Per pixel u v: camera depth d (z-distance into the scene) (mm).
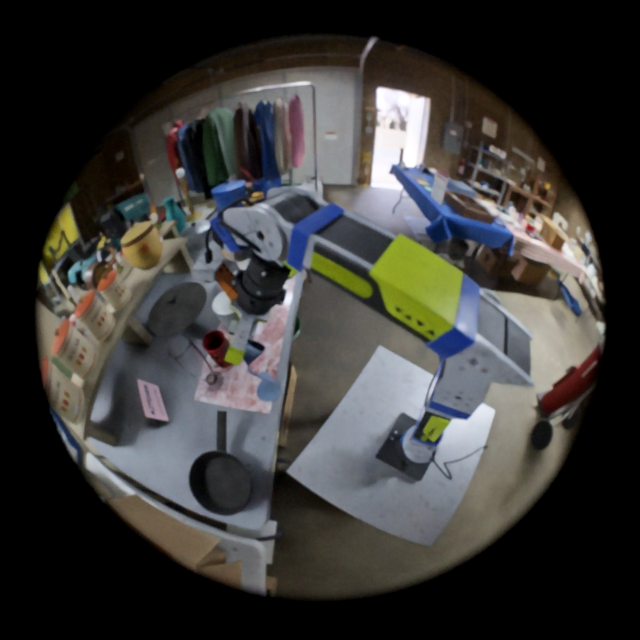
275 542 696
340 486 412
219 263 271
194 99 2058
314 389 1297
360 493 398
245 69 1762
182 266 863
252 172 1487
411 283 144
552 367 1215
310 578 520
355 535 728
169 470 385
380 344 1492
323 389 1297
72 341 304
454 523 671
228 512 323
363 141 3021
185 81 1601
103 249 1393
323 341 1518
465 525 635
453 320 131
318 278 1929
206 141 1108
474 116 2026
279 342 648
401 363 621
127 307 542
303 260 182
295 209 176
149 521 207
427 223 2615
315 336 1545
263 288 258
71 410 247
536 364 1269
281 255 192
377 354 643
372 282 150
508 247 1327
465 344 130
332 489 408
